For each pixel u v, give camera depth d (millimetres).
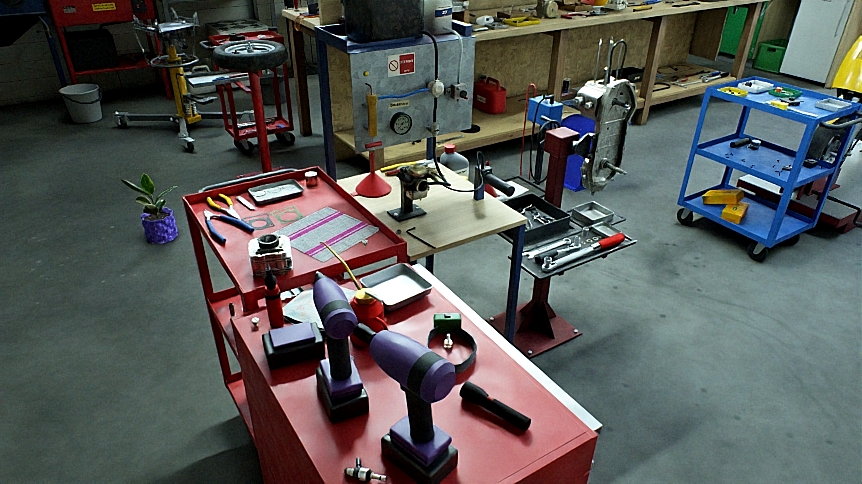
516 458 1027
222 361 2100
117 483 1945
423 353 895
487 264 3087
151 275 2959
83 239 3242
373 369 1209
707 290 2917
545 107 2392
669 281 2978
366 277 1433
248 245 1589
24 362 2420
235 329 1329
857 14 5567
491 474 999
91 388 2303
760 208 3372
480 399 1110
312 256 1545
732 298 2863
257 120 3665
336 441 1053
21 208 3532
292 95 5439
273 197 1820
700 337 2613
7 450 2050
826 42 5754
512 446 1049
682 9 4485
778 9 6264
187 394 2283
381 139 1796
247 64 3312
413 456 972
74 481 1949
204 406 2233
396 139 1826
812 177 2922
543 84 4915
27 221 3401
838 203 3361
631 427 2176
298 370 1203
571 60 4966
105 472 1980
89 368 2396
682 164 4225
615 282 2964
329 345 1055
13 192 3707
